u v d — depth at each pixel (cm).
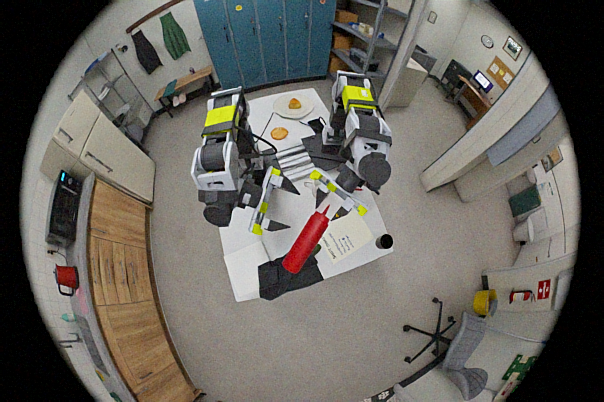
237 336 113.3
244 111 35.8
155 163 157.4
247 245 66.6
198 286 125.4
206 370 98.0
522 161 54.8
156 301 111.6
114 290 64.3
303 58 166.1
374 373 100.1
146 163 139.2
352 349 110.5
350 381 98.6
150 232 137.7
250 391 93.5
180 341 106.0
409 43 87.7
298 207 71.7
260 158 58.3
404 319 117.0
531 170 89.5
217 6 68.5
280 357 108.4
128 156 108.2
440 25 104.5
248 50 136.0
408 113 193.4
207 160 28.4
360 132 29.1
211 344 108.8
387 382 94.5
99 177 73.3
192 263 131.4
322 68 187.0
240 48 129.9
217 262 132.7
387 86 151.0
